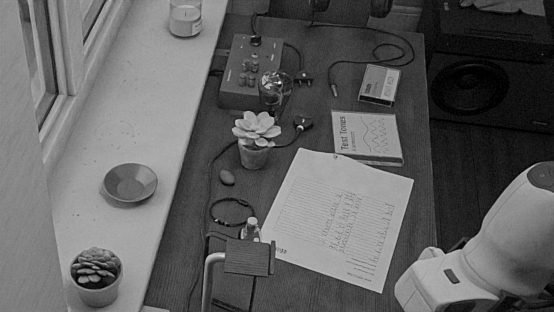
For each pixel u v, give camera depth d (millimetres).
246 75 1463
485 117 2621
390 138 1367
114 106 1387
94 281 1003
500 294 752
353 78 1517
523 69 2448
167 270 1176
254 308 1117
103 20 1492
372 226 1225
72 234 1160
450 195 2426
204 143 1391
